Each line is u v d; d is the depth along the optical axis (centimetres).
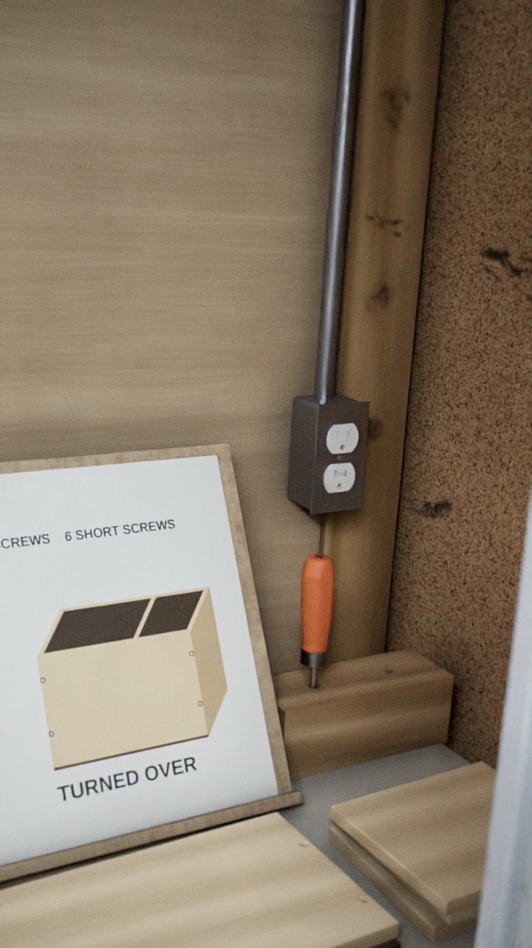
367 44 110.2
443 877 91.0
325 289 113.3
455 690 122.0
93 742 98.3
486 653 117.4
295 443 116.6
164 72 101.8
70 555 100.9
